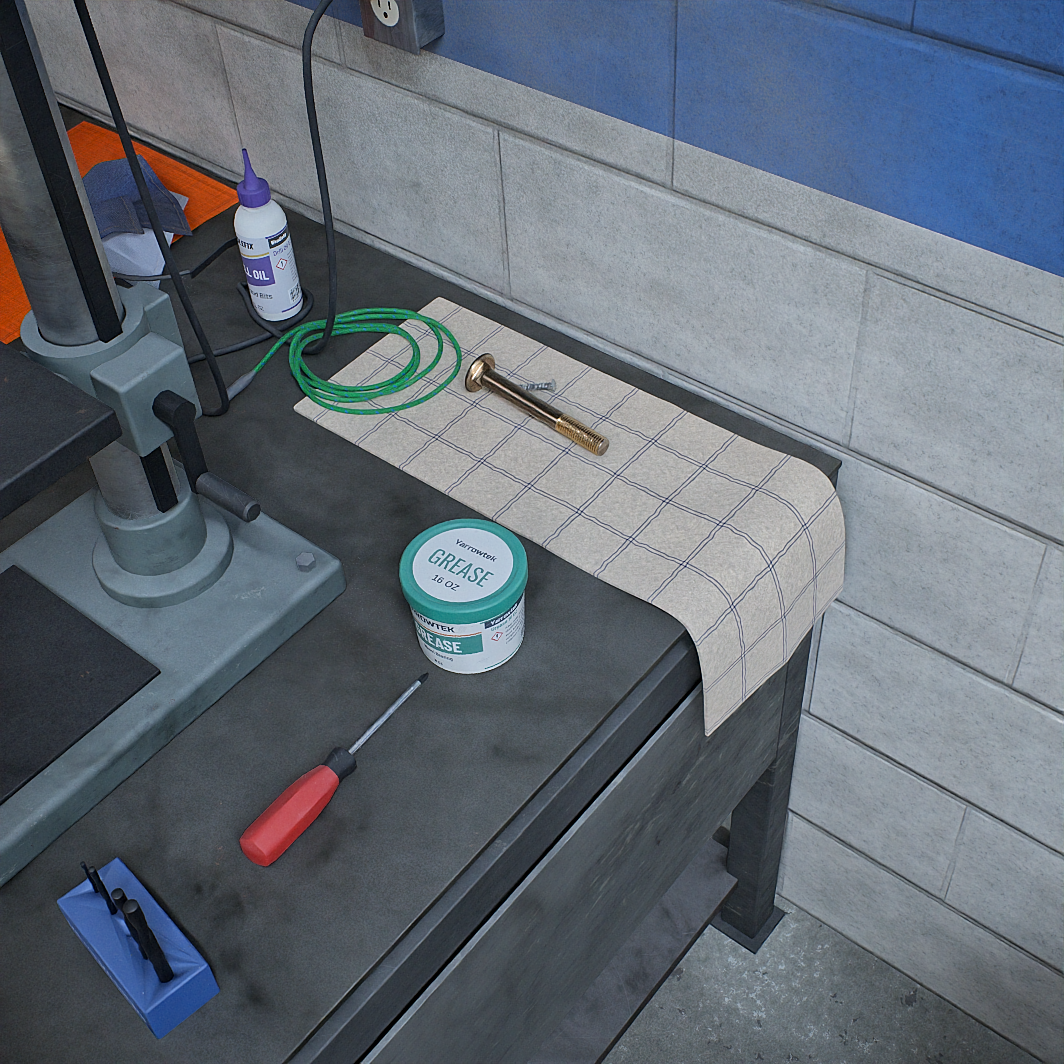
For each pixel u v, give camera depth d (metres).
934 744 1.479
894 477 1.284
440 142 1.414
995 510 1.229
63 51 1.781
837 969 1.812
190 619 1.138
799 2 1.053
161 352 0.994
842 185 1.128
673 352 1.377
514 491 1.274
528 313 1.488
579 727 1.093
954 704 1.420
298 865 1.021
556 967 1.266
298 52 1.475
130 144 1.080
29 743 1.054
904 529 1.316
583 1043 1.628
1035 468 1.173
